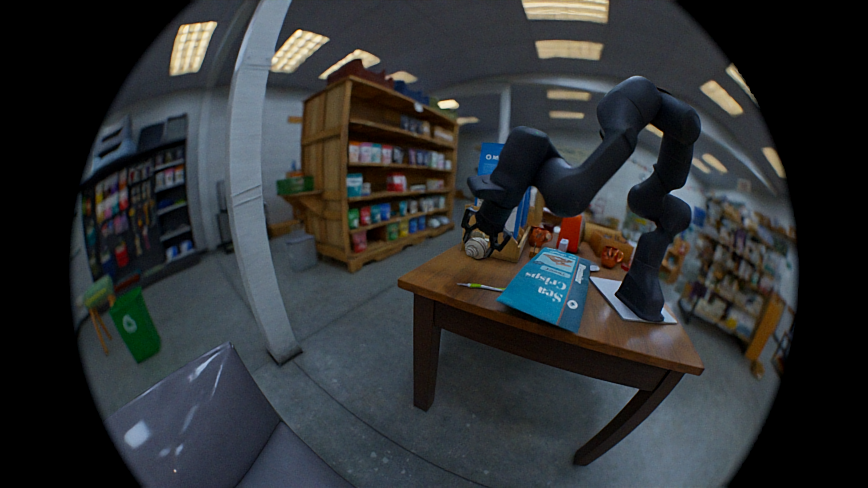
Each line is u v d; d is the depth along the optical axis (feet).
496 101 16.385
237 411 0.871
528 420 2.849
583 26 3.928
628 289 1.783
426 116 9.578
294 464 0.992
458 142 30.308
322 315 5.111
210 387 0.755
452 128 11.319
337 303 5.665
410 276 2.194
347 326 4.845
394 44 7.478
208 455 0.490
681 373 1.000
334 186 6.618
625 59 4.895
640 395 1.407
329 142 6.099
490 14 4.916
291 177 6.455
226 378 0.888
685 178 0.958
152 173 3.463
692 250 10.480
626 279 1.840
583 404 2.962
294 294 5.843
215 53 2.604
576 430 2.510
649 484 1.028
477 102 16.937
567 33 4.949
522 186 1.381
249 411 0.979
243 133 1.937
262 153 9.877
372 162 7.134
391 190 8.917
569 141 22.566
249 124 1.953
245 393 1.002
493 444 2.513
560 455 2.166
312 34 4.981
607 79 7.635
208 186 7.463
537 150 1.168
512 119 21.450
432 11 4.923
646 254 1.584
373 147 6.928
